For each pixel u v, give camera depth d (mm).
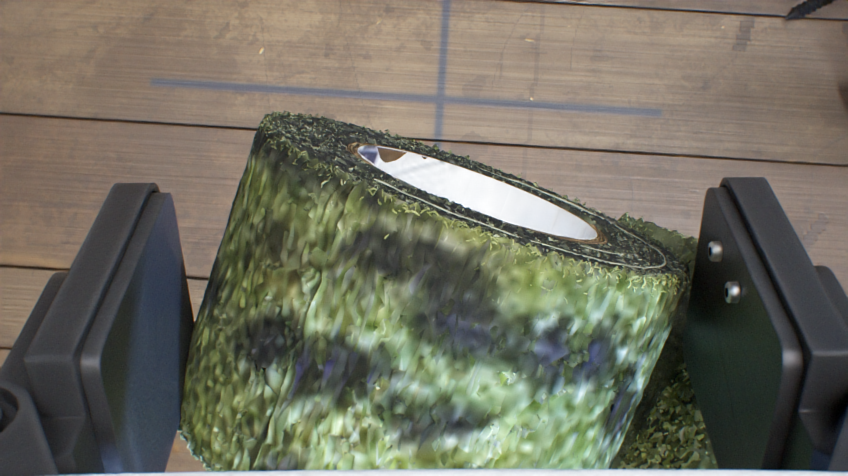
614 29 295
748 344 122
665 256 153
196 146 288
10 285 281
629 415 145
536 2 297
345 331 126
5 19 295
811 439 108
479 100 291
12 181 286
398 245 123
